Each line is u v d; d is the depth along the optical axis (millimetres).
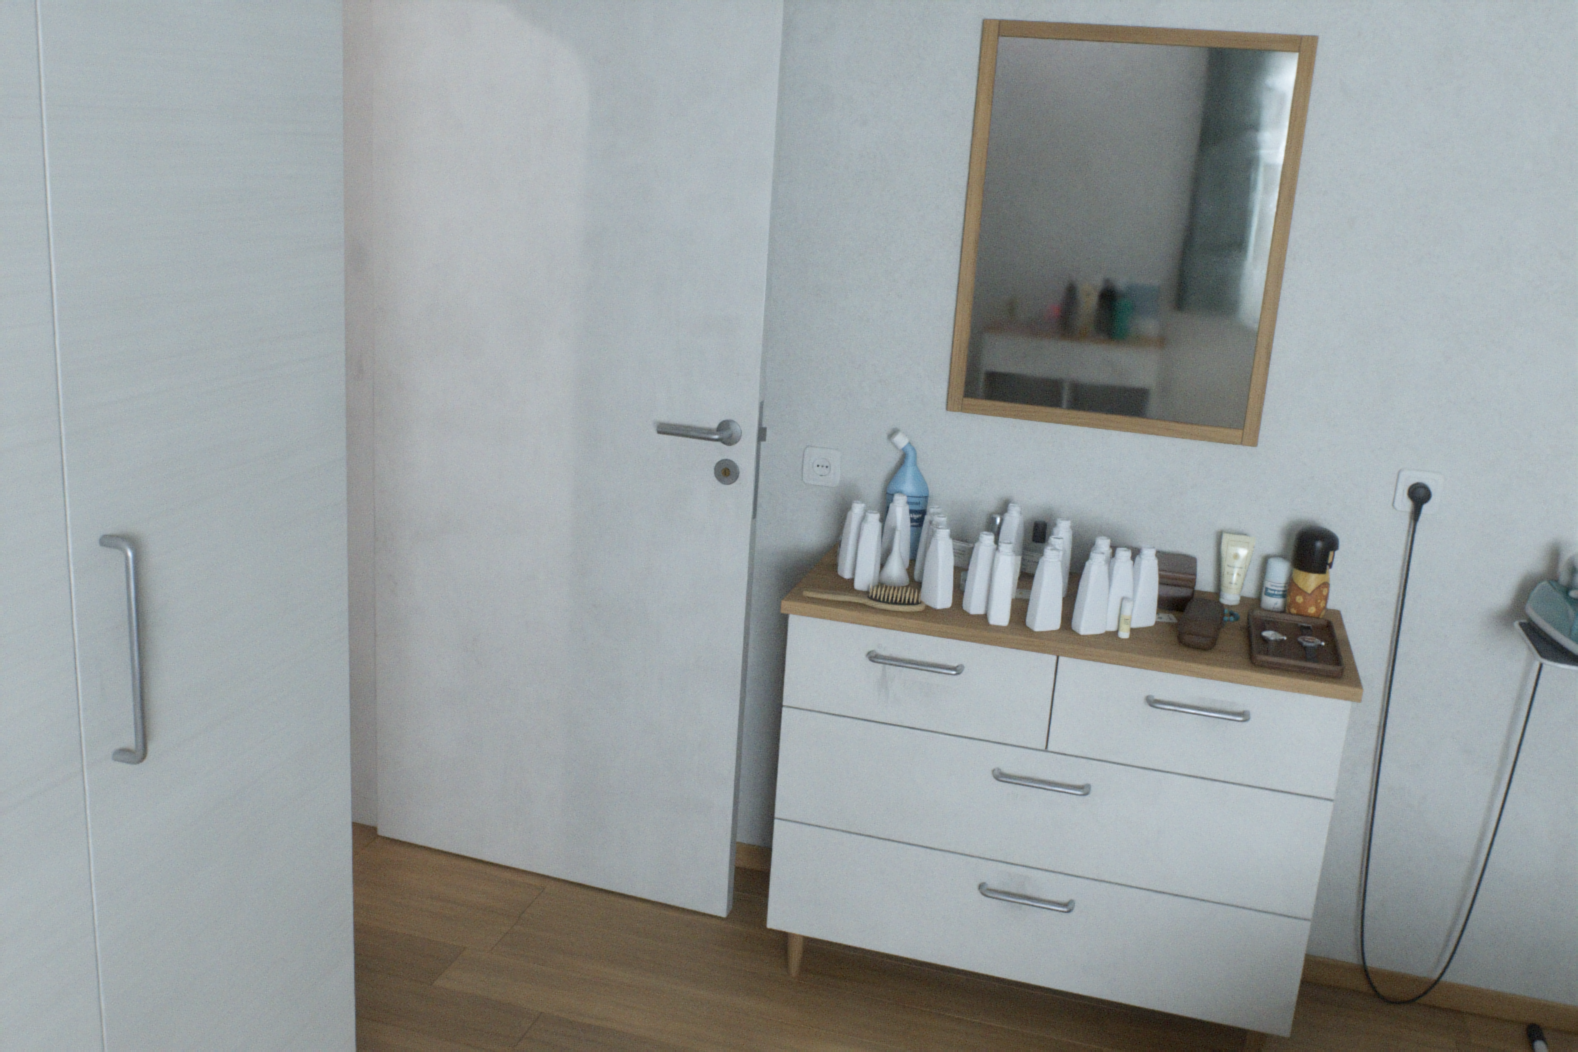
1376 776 2787
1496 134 2505
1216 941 2538
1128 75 2642
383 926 2925
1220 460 2768
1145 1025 2764
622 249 2762
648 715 2978
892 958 2937
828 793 2684
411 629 3116
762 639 3126
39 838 1435
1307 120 2586
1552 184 2498
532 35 2721
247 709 1750
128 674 1533
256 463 1703
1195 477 2788
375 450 3041
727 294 2716
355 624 3211
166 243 1500
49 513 1391
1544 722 2710
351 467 3119
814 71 2813
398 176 2878
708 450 2801
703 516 2836
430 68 2802
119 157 1417
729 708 2915
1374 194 2583
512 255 2838
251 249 1639
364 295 3013
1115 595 2533
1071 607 2671
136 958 1606
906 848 2665
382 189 2896
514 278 2848
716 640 2889
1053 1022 2756
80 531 1435
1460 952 2856
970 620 2560
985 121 2723
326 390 1824
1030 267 2772
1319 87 2567
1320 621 2632
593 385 2847
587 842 3098
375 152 2882
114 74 1395
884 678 2599
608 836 3078
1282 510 2756
